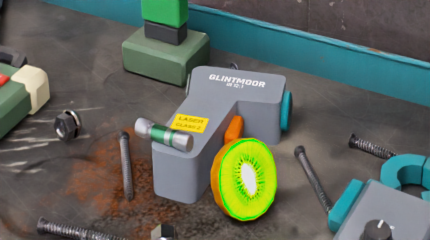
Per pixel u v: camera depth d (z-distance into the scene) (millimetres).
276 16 899
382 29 844
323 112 761
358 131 735
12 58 806
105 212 635
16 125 739
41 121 745
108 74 819
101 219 628
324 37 804
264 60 847
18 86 737
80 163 690
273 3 895
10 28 906
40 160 693
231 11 925
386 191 613
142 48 803
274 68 832
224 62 842
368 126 742
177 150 639
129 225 622
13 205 641
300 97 784
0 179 670
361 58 792
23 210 636
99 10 933
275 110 702
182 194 643
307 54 820
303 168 686
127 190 647
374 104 774
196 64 808
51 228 607
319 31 880
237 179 614
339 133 732
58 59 846
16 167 684
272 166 630
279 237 611
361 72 797
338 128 739
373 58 786
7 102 717
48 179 670
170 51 795
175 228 587
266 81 731
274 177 630
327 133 731
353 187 632
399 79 780
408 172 659
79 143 715
